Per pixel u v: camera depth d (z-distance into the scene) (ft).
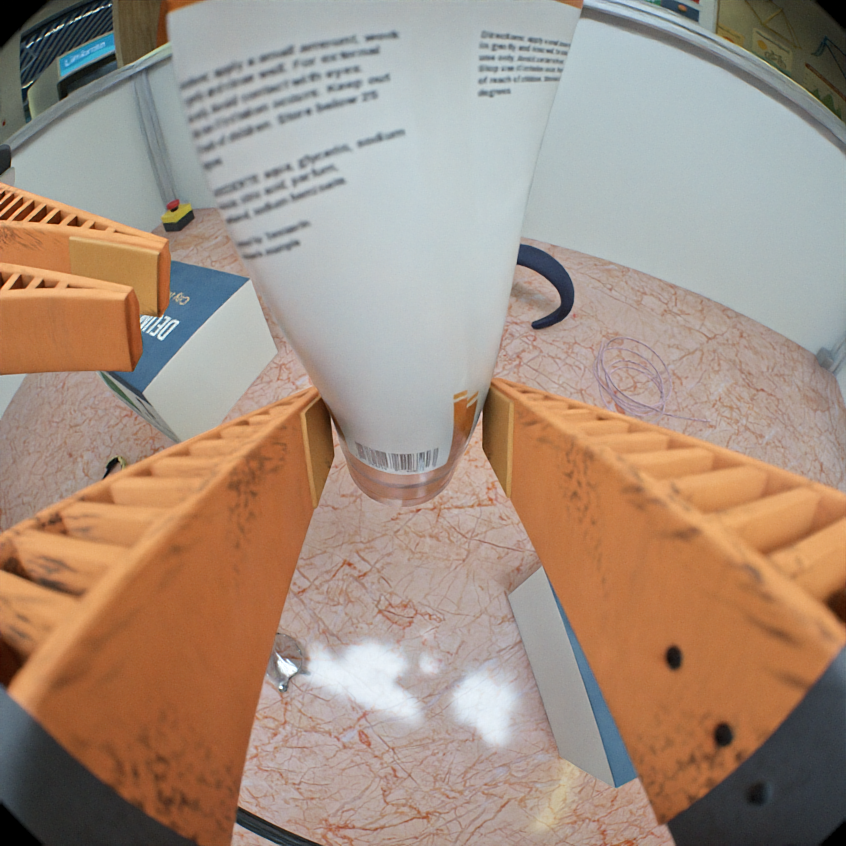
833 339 1.884
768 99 0.944
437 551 1.418
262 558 0.169
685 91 1.238
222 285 1.508
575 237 2.378
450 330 0.219
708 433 1.688
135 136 2.089
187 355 1.363
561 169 2.012
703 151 1.498
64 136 1.341
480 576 1.367
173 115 2.101
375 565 1.386
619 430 0.197
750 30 3.429
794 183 1.274
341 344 0.189
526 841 0.775
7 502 1.372
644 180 1.846
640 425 0.190
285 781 0.911
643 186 1.882
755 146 1.264
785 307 1.984
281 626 1.247
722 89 1.091
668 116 1.430
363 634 1.249
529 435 0.240
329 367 0.203
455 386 0.254
